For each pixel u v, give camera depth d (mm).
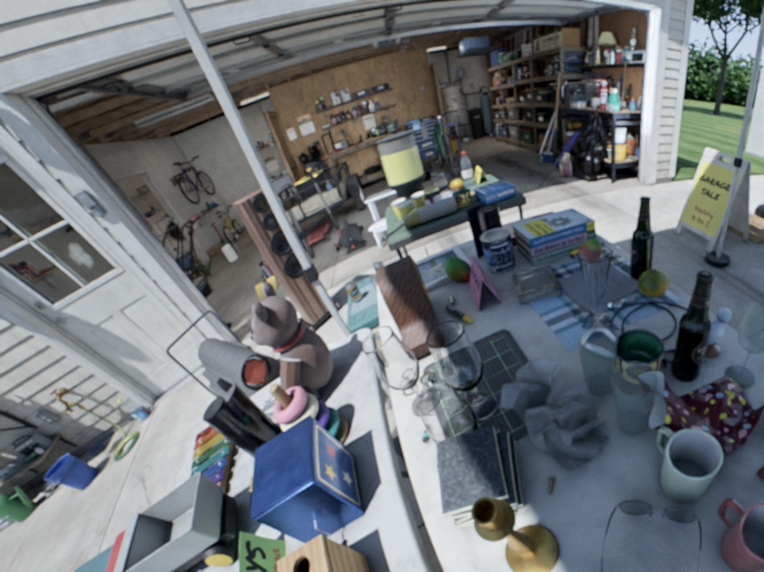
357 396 570
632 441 565
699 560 448
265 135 3194
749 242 2757
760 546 458
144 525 191
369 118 3662
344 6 796
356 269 2267
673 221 2903
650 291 789
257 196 954
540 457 532
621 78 3061
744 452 566
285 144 2822
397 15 1391
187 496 261
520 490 474
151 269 774
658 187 3597
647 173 3516
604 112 3006
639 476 526
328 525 374
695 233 2762
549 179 3700
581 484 509
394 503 447
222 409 325
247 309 1924
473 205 1307
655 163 3435
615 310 782
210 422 309
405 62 3333
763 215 2898
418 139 4383
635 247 784
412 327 615
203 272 2441
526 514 469
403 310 586
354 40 1630
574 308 778
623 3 1834
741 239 2779
